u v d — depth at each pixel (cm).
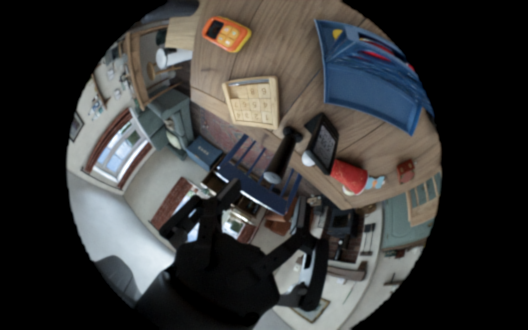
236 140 164.2
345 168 21.5
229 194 11.1
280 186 210.1
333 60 6.2
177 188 183.6
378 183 19.1
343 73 9.8
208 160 196.6
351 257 79.6
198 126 185.0
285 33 8.3
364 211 90.1
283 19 5.4
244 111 27.1
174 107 101.8
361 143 17.4
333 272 65.5
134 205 128.4
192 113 160.9
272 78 16.8
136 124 112.7
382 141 12.6
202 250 5.0
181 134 153.0
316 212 172.4
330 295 41.5
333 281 58.8
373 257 37.6
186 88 116.7
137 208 130.3
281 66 15.1
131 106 73.1
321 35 5.3
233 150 49.1
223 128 155.7
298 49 10.5
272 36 9.8
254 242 202.4
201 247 5.2
